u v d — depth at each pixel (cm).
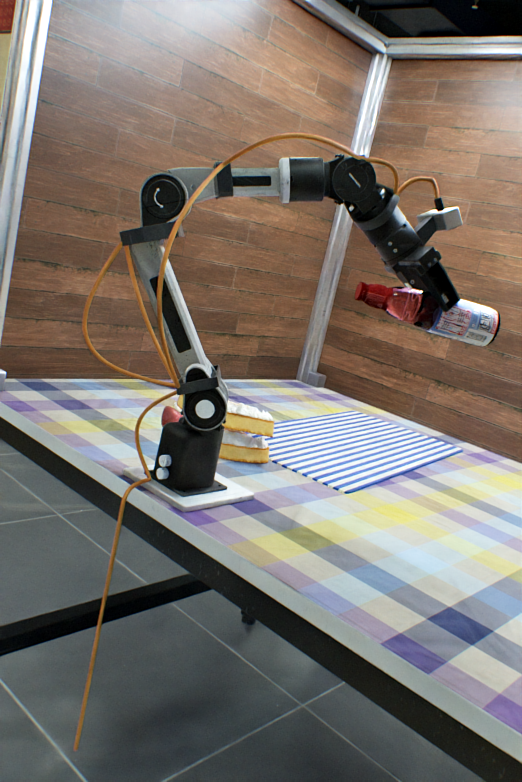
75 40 128.6
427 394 184.1
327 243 200.0
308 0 162.3
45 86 127.0
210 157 159.7
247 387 181.7
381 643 72.9
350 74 186.2
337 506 110.1
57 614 162.5
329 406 181.8
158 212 91.0
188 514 94.0
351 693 196.3
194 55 148.5
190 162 156.0
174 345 96.7
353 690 197.9
